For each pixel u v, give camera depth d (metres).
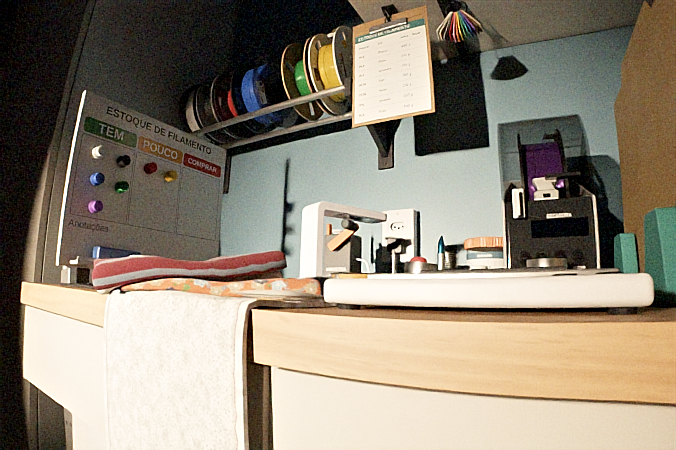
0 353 0.812
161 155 0.694
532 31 0.709
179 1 1.061
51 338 0.404
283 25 1.169
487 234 0.764
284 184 1.065
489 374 0.151
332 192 0.978
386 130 0.901
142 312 0.272
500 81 0.782
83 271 0.558
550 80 0.722
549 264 0.360
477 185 0.787
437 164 0.841
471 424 0.157
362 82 0.686
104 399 0.290
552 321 0.147
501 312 0.232
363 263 0.906
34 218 0.743
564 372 0.135
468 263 0.684
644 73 0.295
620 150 0.413
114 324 0.290
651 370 0.117
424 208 0.844
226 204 1.179
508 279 0.202
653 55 0.268
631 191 0.372
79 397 0.349
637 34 0.301
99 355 0.331
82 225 0.551
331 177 0.986
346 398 0.191
